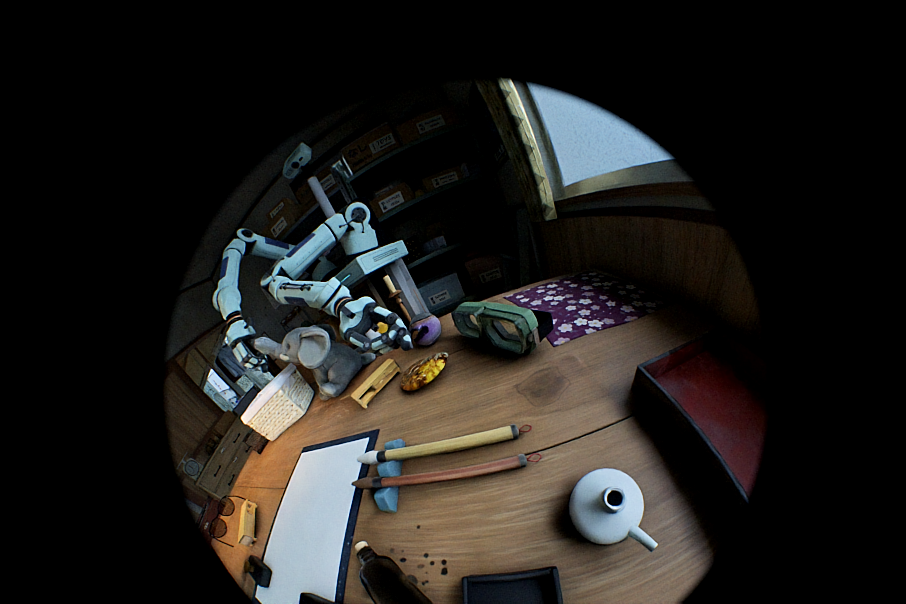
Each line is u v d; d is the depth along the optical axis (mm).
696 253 161
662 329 220
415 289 1027
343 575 138
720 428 98
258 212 834
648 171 191
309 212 795
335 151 742
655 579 64
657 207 185
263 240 447
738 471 66
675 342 194
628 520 89
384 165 775
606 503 97
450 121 562
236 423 1056
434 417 280
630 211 252
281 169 651
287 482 295
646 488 115
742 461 67
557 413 209
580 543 112
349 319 359
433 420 276
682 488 96
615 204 281
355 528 186
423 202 1045
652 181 184
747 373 99
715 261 131
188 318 787
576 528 110
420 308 1071
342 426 359
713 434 100
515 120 274
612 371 215
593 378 221
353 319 367
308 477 277
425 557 144
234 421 1040
